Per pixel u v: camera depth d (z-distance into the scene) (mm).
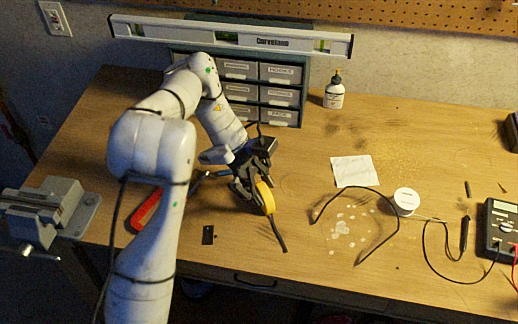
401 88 1280
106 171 1159
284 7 1140
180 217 610
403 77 1251
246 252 994
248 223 1042
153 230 592
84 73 1510
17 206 942
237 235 1022
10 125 1688
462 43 1137
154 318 616
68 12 1332
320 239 1008
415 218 1035
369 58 1229
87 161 1183
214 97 870
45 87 1606
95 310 584
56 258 943
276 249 996
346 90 1327
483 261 960
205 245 1009
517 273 939
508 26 1052
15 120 1794
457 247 983
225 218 1053
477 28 1072
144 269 591
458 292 917
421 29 1133
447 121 1231
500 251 939
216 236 1022
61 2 1310
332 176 1122
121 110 1306
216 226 1040
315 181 1114
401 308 1037
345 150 1176
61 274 1963
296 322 1486
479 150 1160
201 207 1076
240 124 936
